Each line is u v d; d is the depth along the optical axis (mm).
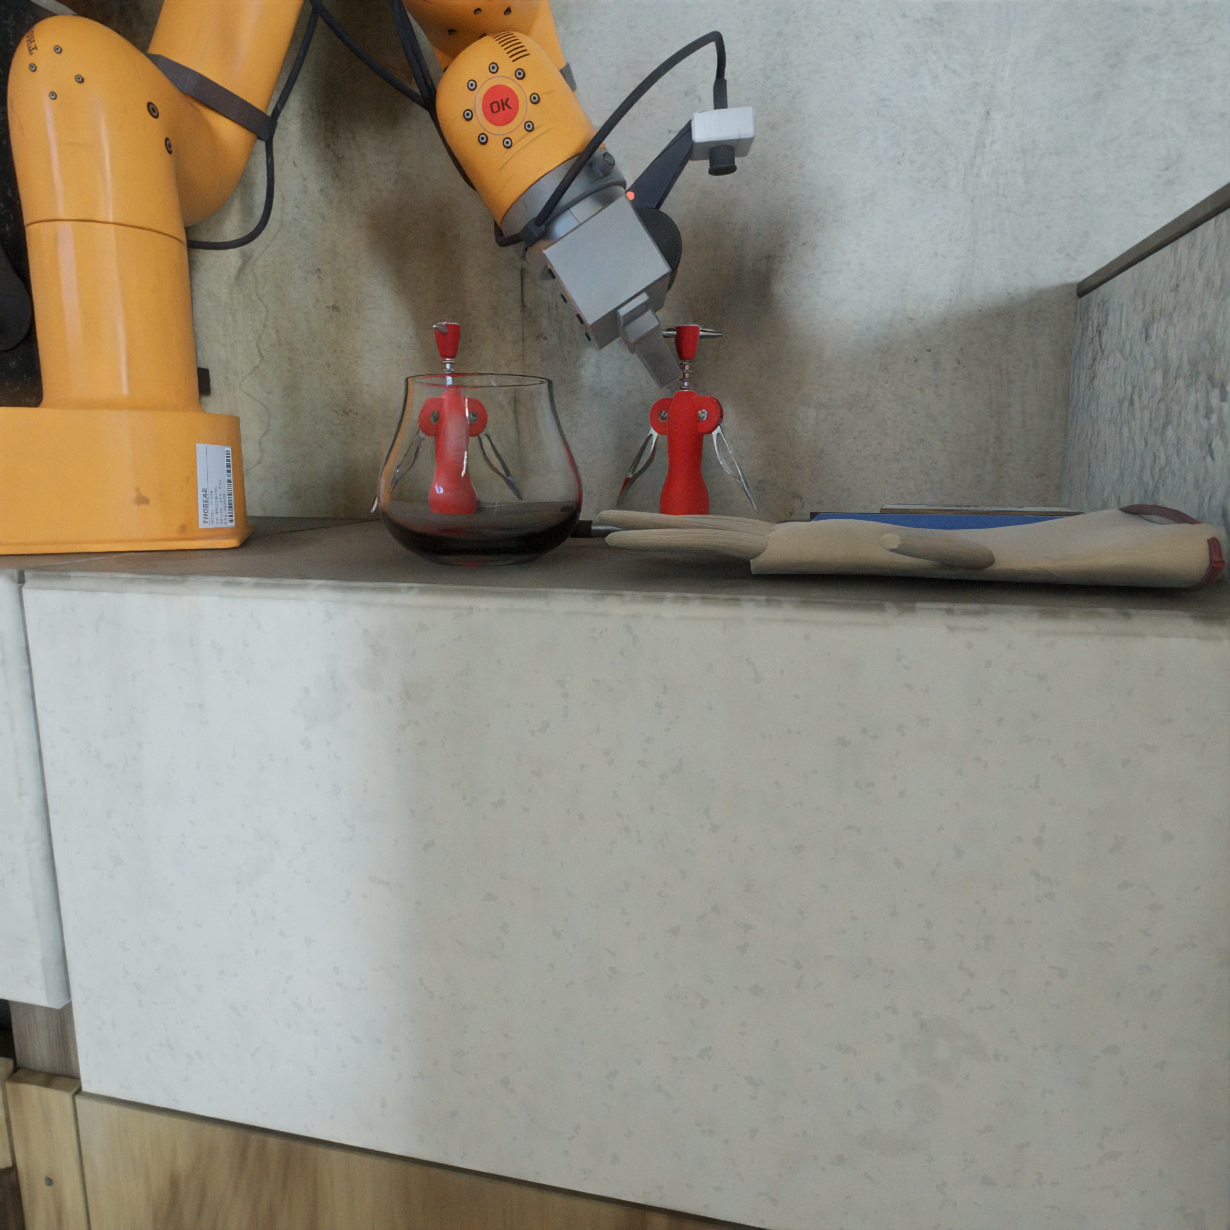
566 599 328
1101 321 525
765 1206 348
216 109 553
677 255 480
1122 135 557
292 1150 419
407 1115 382
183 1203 442
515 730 338
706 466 655
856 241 604
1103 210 567
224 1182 433
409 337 692
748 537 340
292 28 576
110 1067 419
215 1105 407
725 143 487
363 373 706
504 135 463
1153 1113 306
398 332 693
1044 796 296
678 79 614
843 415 626
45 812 409
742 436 645
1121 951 299
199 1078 407
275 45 569
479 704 340
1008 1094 317
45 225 448
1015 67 565
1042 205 574
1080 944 301
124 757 385
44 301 457
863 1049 327
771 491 647
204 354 737
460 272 673
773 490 647
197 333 735
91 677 382
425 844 356
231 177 573
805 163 604
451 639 338
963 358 601
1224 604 295
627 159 631
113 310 458
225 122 562
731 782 321
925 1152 328
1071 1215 319
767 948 329
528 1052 362
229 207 709
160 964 400
